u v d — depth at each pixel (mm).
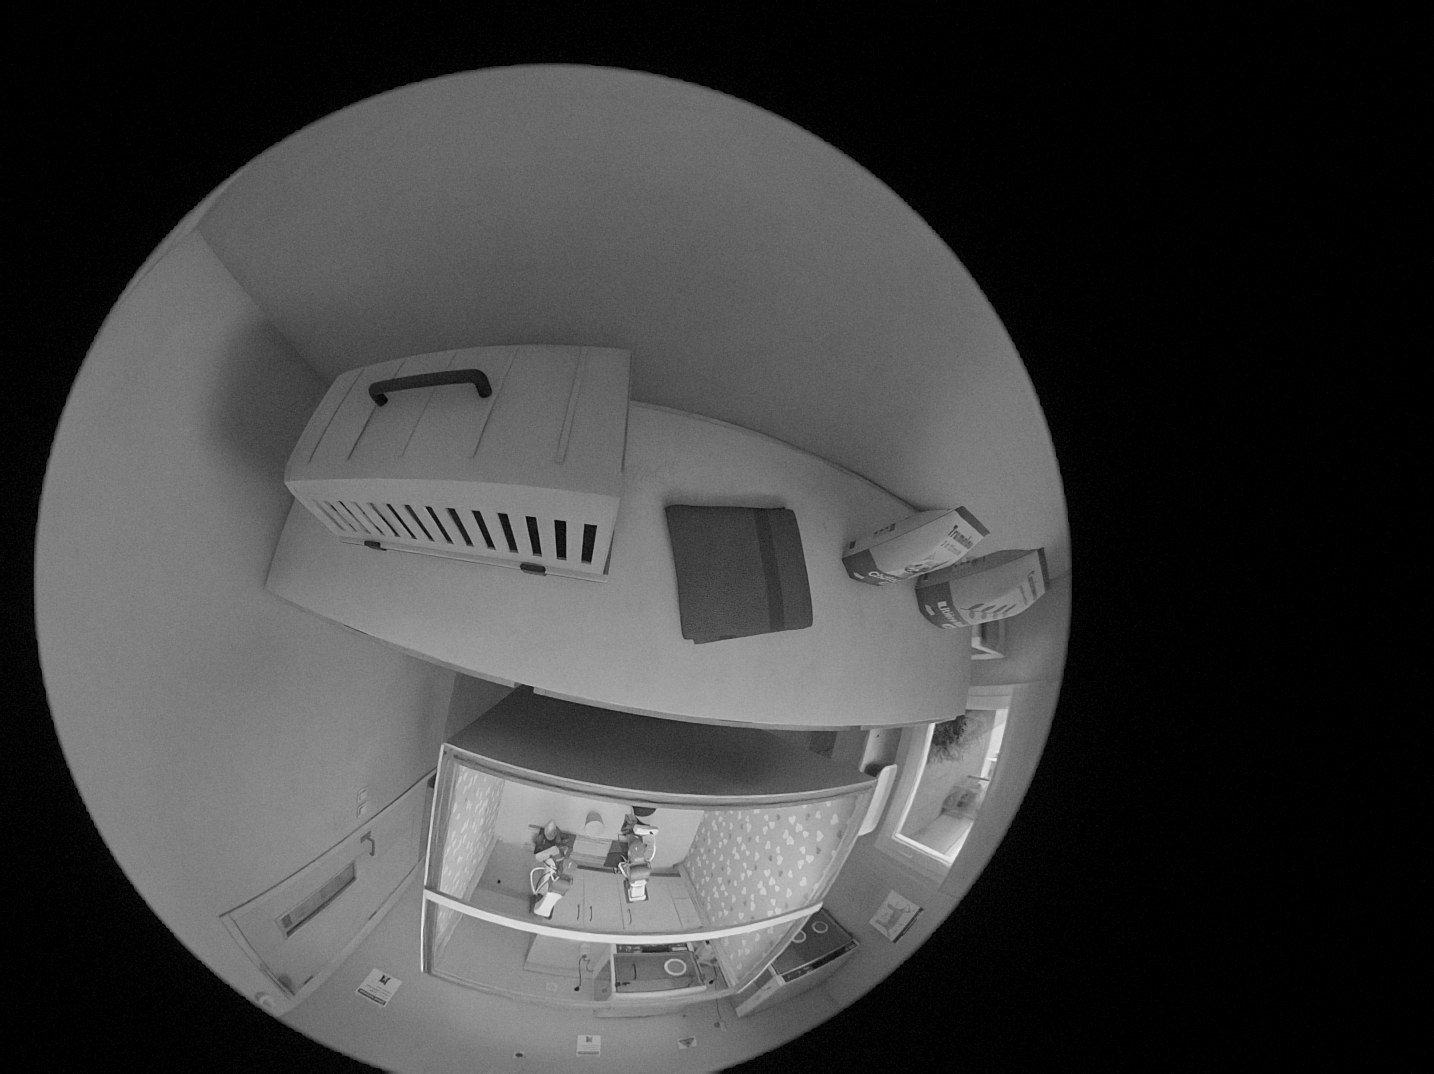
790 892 373
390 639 504
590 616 479
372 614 519
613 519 258
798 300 214
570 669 464
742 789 423
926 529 223
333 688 902
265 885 335
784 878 436
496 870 1799
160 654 255
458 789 578
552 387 259
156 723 204
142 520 194
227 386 309
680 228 187
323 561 561
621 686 450
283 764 622
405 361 302
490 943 1062
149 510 208
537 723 734
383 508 315
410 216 188
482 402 263
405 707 1460
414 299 367
